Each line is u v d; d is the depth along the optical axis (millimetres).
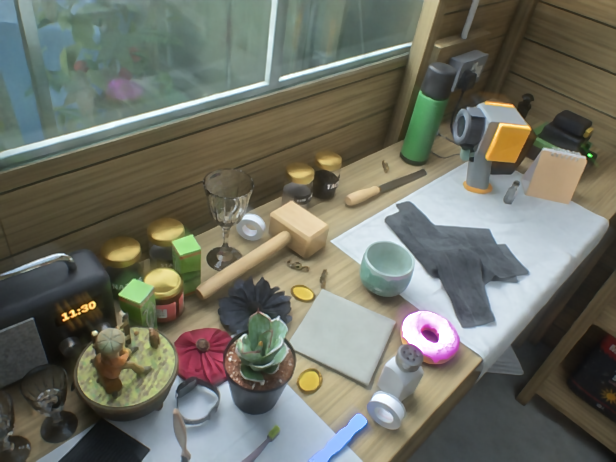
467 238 1136
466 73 1392
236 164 1061
